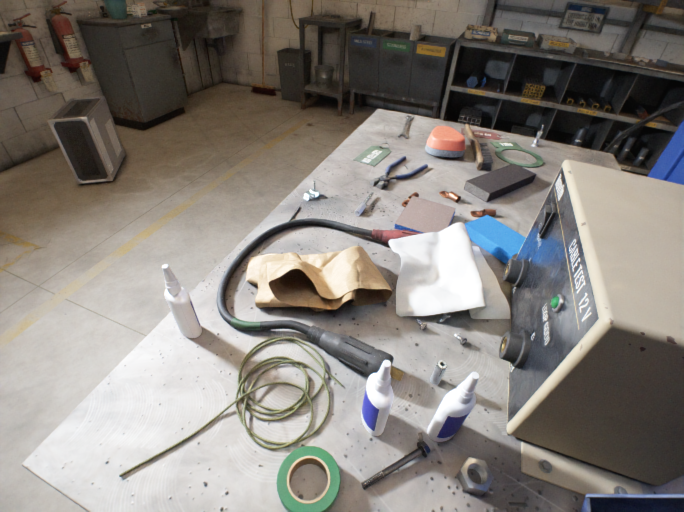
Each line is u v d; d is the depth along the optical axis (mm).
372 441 381
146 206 2253
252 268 576
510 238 638
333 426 392
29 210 2163
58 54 2661
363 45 3181
